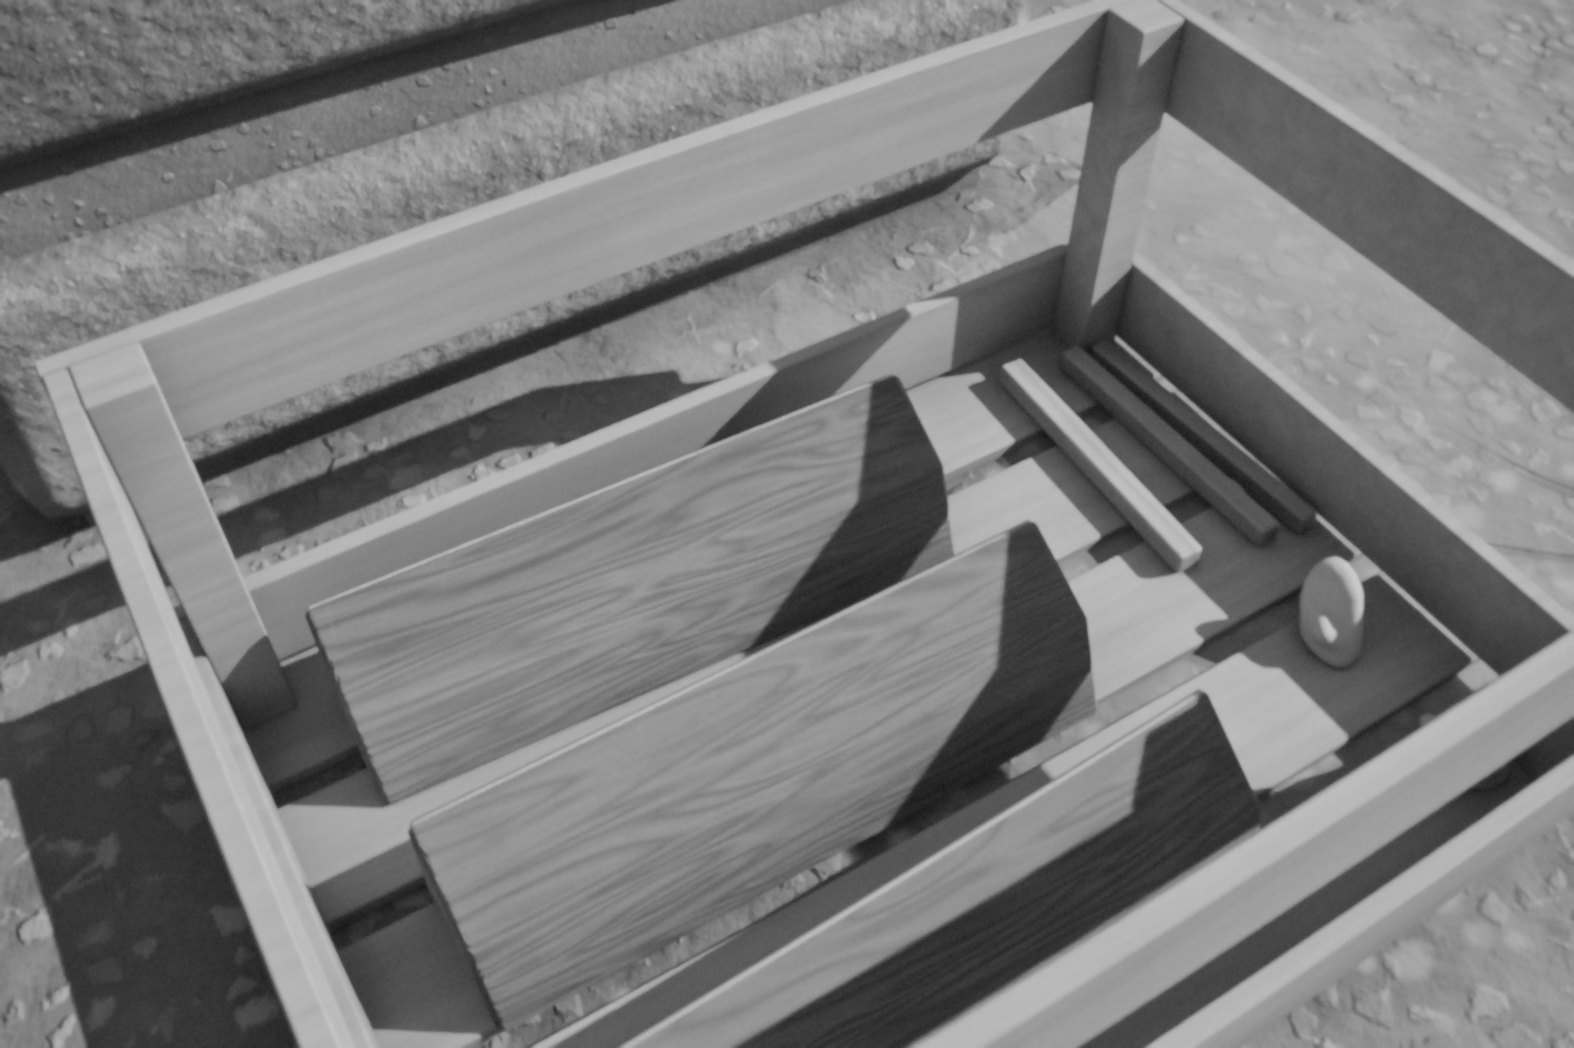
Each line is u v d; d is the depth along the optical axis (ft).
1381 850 1.899
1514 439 2.441
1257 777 1.974
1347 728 2.026
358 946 1.814
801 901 1.856
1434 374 2.548
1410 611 2.163
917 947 1.604
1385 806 1.279
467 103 2.178
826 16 2.413
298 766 1.989
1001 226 2.827
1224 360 2.321
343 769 2.017
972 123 2.118
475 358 2.468
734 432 2.296
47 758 2.027
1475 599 2.045
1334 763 2.019
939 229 2.821
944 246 2.786
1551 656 1.329
